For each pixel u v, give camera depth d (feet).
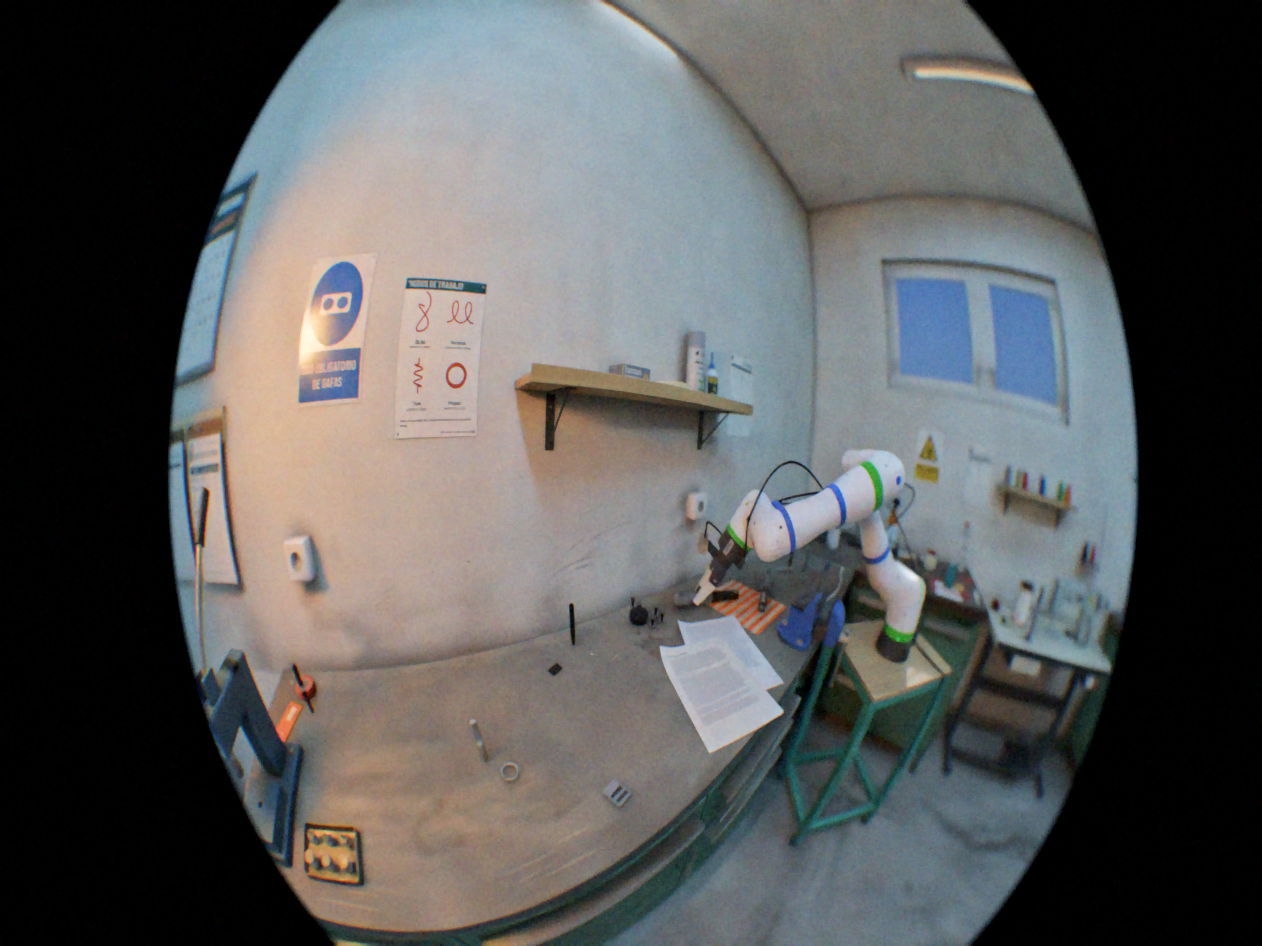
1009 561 2.236
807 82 2.238
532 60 1.320
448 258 1.492
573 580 2.602
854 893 1.142
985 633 2.540
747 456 4.350
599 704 1.748
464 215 1.484
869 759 3.094
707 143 3.004
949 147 1.436
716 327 3.515
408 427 1.509
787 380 5.113
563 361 2.281
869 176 3.526
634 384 2.103
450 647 1.828
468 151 1.326
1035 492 1.623
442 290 1.516
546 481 2.323
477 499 1.941
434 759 0.965
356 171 0.693
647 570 3.225
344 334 1.030
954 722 2.402
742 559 2.759
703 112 2.865
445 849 0.550
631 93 2.110
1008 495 2.347
